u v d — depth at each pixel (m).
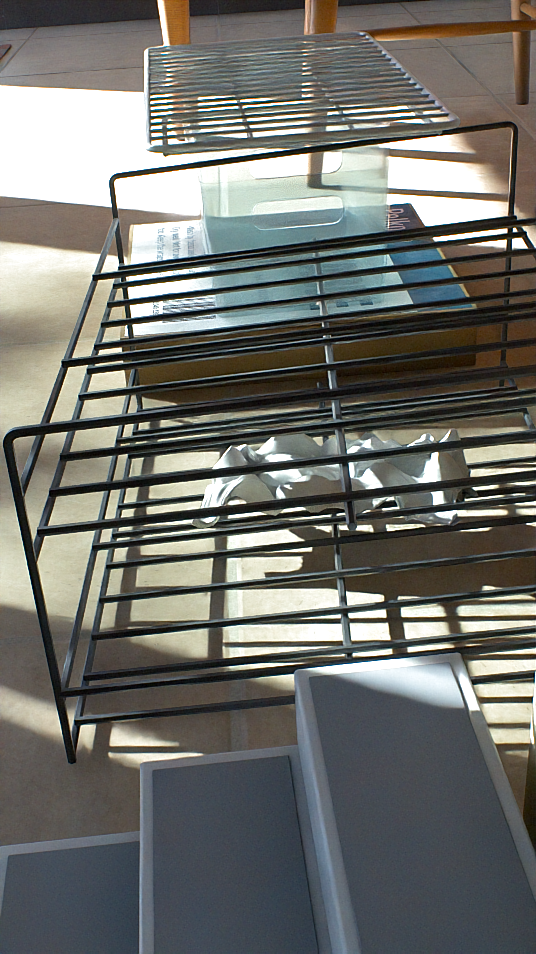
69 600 0.714
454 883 0.386
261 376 0.651
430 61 2.133
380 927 0.373
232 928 0.428
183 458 0.863
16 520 0.800
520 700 0.611
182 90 0.925
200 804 0.483
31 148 1.729
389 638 0.663
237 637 0.672
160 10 1.621
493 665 0.637
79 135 1.783
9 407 0.957
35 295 1.182
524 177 1.447
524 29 1.552
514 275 0.734
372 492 0.524
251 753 0.510
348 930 0.374
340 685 0.477
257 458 0.756
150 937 0.428
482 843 0.401
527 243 0.787
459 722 0.454
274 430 0.589
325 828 0.412
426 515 0.703
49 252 1.299
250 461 0.751
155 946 0.423
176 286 1.032
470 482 0.522
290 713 0.613
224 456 0.731
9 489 0.838
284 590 0.710
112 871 0.511
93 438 0.900
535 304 0.597
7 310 1.150
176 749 0.594
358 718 0.459
